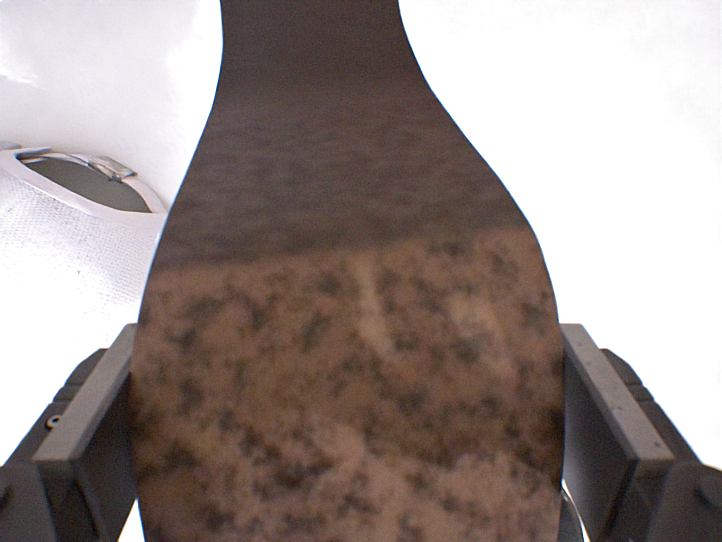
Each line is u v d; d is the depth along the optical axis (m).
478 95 0.288
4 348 0.207
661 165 0.295
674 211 0.299
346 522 0.087
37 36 0.280
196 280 0.091
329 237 0.094
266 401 0.089
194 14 0.280
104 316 0.229
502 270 0.094
